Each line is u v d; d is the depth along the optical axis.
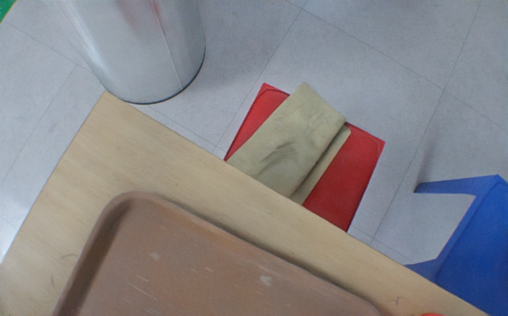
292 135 0.883
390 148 1.364
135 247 0.556
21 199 1.301
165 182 0.578
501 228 0.868
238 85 1.392
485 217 0.873
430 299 0.555
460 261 0.853
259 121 0.900
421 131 1.378
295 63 1.412
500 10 1.487
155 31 1.000
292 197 0.866
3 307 0.536
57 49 1.405
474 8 1.482
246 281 0.551
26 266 0.549
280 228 0.570
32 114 1.357
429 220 1.322
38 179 1.315
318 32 1.437
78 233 0.561
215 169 0.583
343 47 1.429
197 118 1.367
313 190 0.875
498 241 0.863
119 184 0.575
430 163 1.358
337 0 1.465
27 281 0.545
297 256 0.563
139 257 0.554
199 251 0.557
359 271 0.561
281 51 1.419
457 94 1.409
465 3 1.484
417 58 1.430
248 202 0.575
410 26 1.454
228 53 1.413
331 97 1.392
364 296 0.555
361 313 0.543
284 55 1.417
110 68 1.115
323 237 0.569
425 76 1.418
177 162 0.583
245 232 0.567
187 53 1.218
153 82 1.226
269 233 0.568
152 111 1.368
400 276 0.561
